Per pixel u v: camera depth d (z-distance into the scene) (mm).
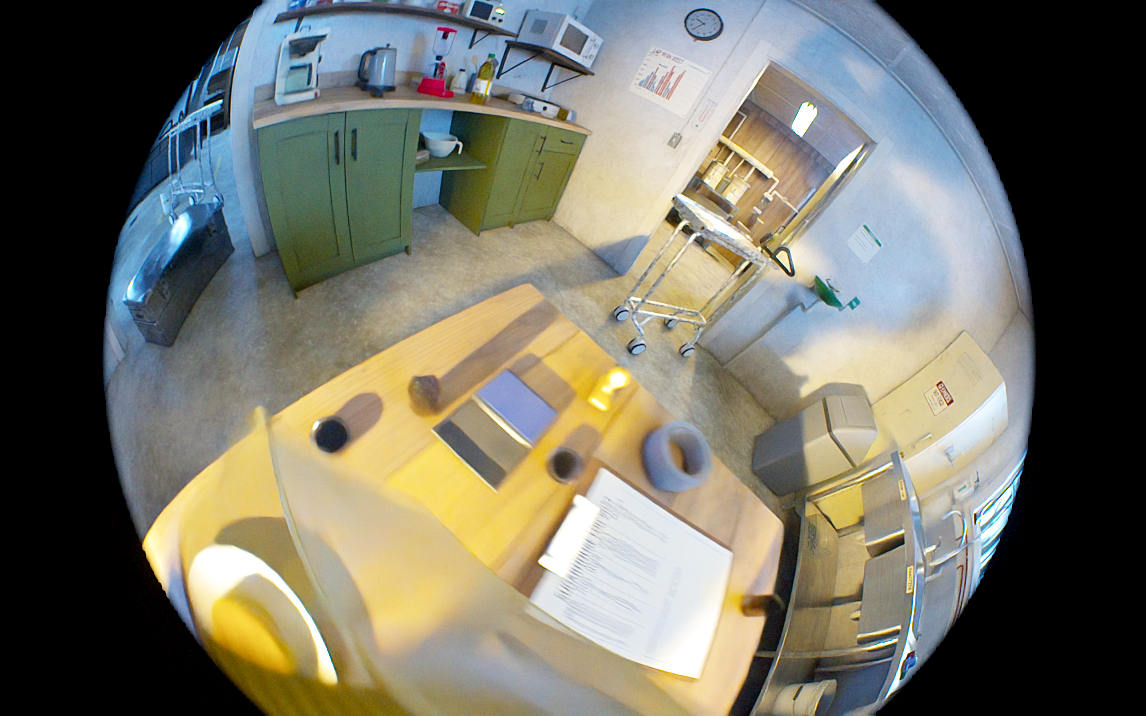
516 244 1987
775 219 3765
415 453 288
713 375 2036
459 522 265
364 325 1113
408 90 915
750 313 1847
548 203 2191
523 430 349
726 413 1825
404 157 985
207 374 597
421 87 897
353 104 610
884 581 499
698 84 1242
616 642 231
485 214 1722
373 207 1057
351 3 319
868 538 756
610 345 1725
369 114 703
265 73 344
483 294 1541
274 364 811
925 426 837
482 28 927
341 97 611
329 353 964
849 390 1555
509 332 455
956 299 717
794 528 1429
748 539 391
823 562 1079
